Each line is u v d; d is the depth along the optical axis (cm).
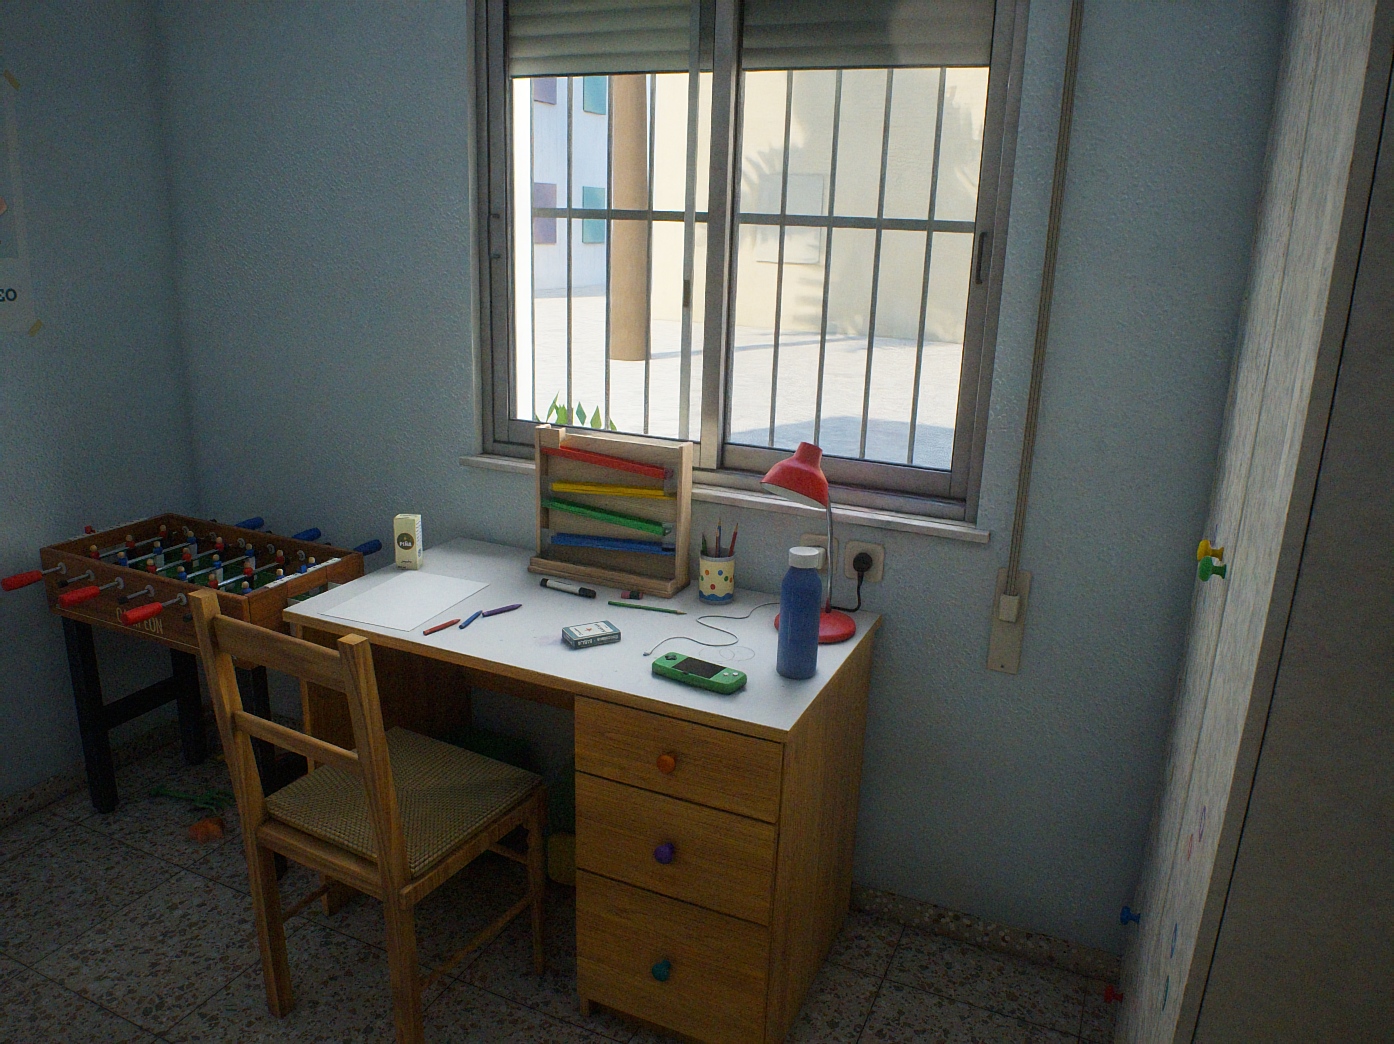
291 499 277.3
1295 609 88.3
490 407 246.4
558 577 228.3
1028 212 184.0
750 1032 181.4
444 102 227.7
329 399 262.9
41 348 243.7
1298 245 105.9
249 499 284.1
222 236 264.7
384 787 160.3
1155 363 181.5
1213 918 98.1
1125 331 182.2
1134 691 197.2
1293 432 90.1
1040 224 183.7
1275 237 129.5
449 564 234.1
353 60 234.8
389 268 245.0
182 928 218.8
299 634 206.2
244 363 272.3
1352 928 92.7
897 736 220.4
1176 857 134.8
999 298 192.6
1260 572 99.4
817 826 193.6
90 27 241.6
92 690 250.0
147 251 266.4
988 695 209.7
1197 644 158.5
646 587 220.1
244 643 165.2
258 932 190.5
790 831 176.3
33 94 231.7
